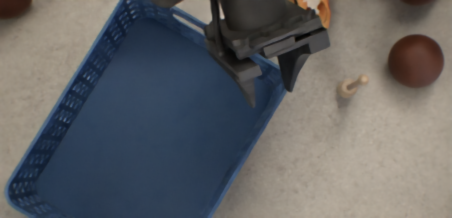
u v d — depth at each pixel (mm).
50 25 987
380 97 990
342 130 986
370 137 986
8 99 981
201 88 980
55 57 985
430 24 997
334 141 985
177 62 981
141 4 929
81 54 986
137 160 973
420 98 991
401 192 983
